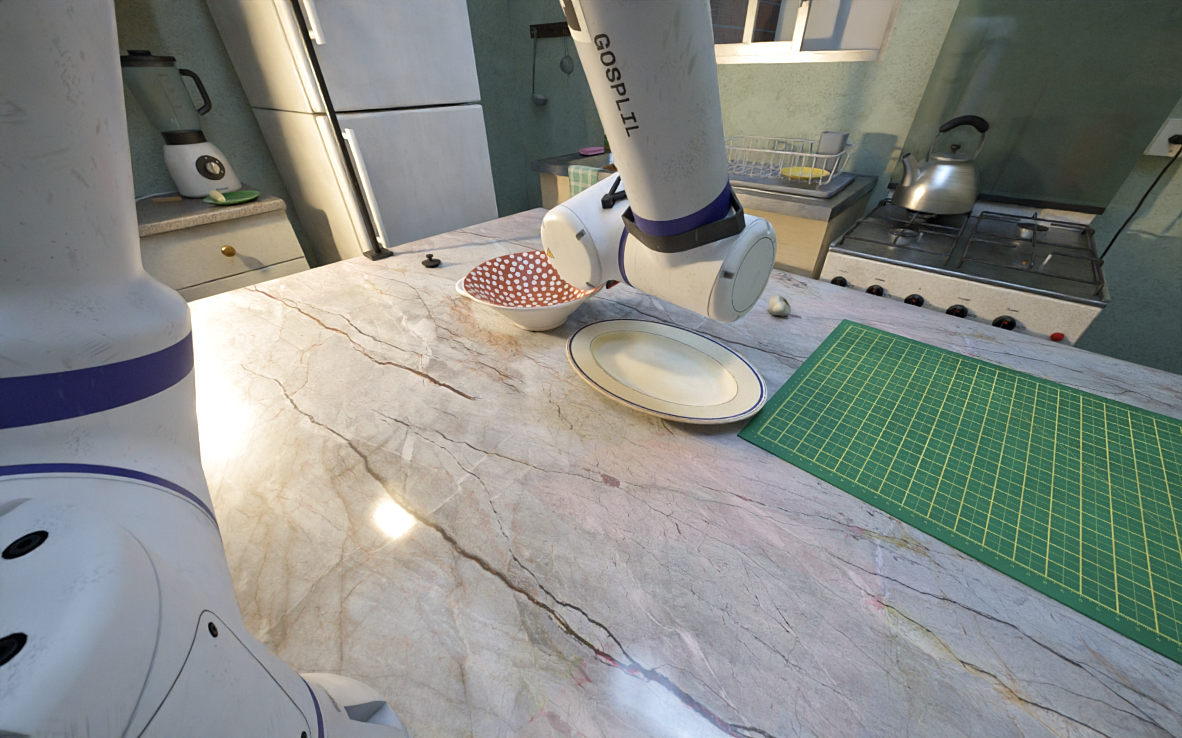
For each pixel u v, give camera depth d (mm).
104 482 211
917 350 747
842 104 1405
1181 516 470
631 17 231
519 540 459
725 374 673
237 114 1494
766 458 551
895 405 628
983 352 745
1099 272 856
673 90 263
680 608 400
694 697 343
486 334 817
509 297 869
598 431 595
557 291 894
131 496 213
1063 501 488
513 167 2439
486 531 469
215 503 504
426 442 582
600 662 364
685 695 344
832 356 735
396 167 1345
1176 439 565
